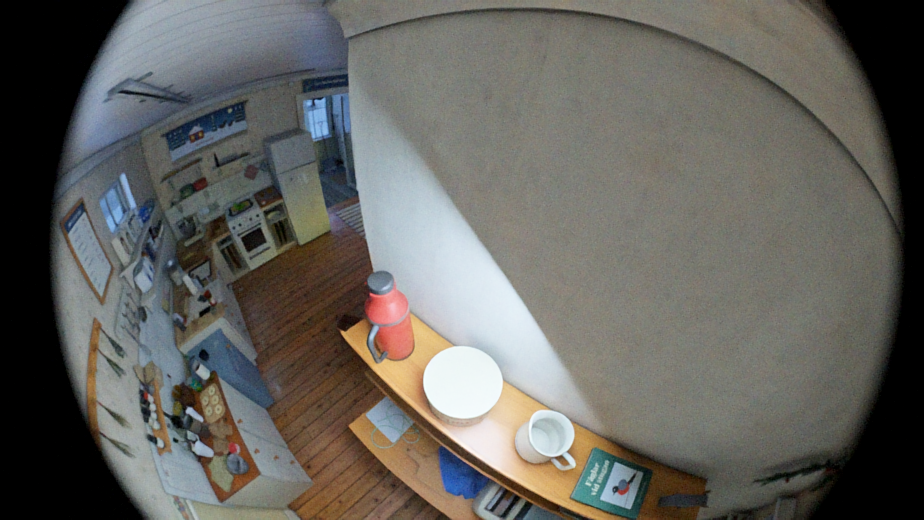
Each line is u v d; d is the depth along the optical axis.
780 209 0.130
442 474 0.849
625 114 0.207
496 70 0.263
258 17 0.224
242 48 0.377
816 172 0.080
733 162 0.154
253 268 2.649
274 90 2.246
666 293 0.262
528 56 0.232
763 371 0.182
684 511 0.255
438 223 0.469
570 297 0.363
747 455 0.210
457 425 0.492
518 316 0.457
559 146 0.270
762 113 0.109
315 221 3.257
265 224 2.608
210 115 1.631
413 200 0.483
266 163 2.672
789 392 0.142
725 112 0.138
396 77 0.356
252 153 2.423
